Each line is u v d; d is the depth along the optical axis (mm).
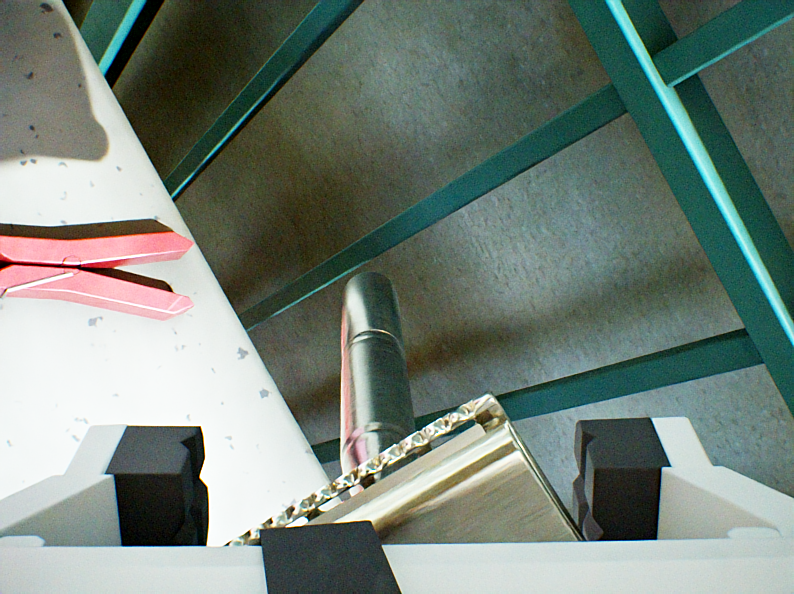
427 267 629
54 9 343
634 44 378
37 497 144
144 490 152
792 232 421
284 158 699
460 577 111
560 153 502
